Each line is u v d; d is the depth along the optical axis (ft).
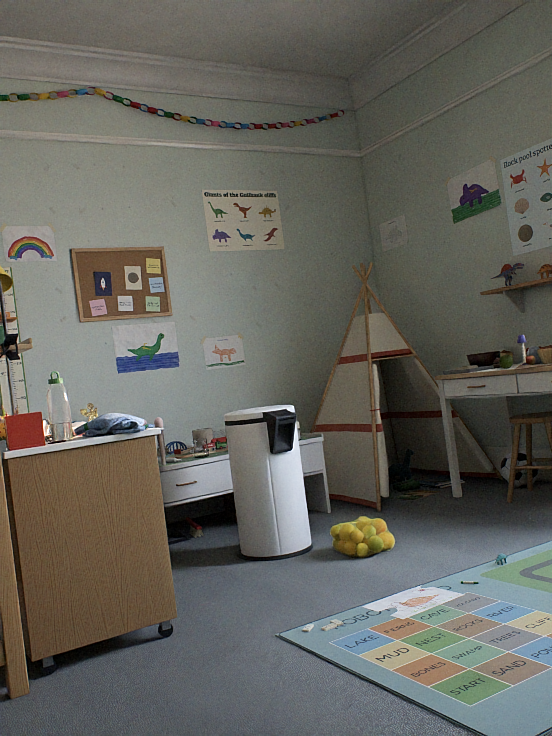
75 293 14.507
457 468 14.039
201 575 10.730
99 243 14.830
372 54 16.532
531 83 13.863
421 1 14.359
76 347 14.438
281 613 8.586
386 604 8.387
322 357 17.382
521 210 14.355
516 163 14.341
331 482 15.365
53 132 14.524
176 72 15.681
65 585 7.683
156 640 8.217
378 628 7.674
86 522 7.841
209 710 6.304
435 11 14.855
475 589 8.519
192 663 7.407
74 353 14.409
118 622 7.936
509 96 14.327
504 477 14.066
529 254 14.306
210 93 16.314
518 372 12.351
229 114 16.584
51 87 14.571
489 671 6.335
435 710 5.759
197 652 7.691
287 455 11.216
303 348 17.129
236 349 16.225
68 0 12.704
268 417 11.028
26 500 7.548
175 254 15.657
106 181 15.001
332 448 15.571
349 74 17.501
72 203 14.610
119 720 6.337
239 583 10.059
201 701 6.501
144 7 13.251
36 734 6.279
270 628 8.129
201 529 14.083
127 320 15.008
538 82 13.729
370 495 14.004
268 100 17.087
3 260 13.861
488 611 7.763
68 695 7.013
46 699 6.987
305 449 13.901
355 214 18.197
